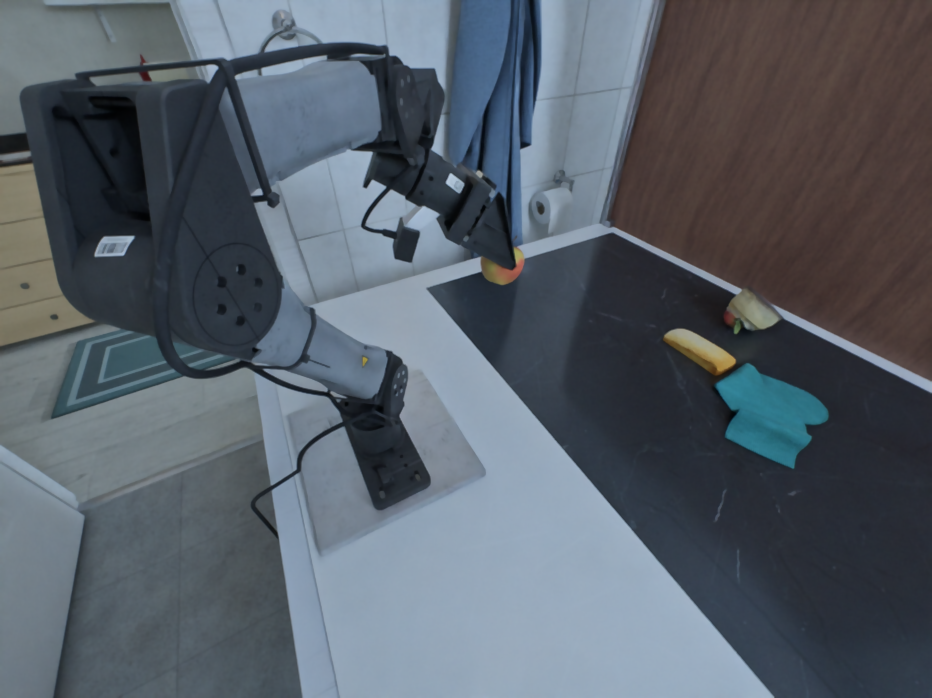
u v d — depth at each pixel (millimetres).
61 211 176
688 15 710
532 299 784
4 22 1530
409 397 578
